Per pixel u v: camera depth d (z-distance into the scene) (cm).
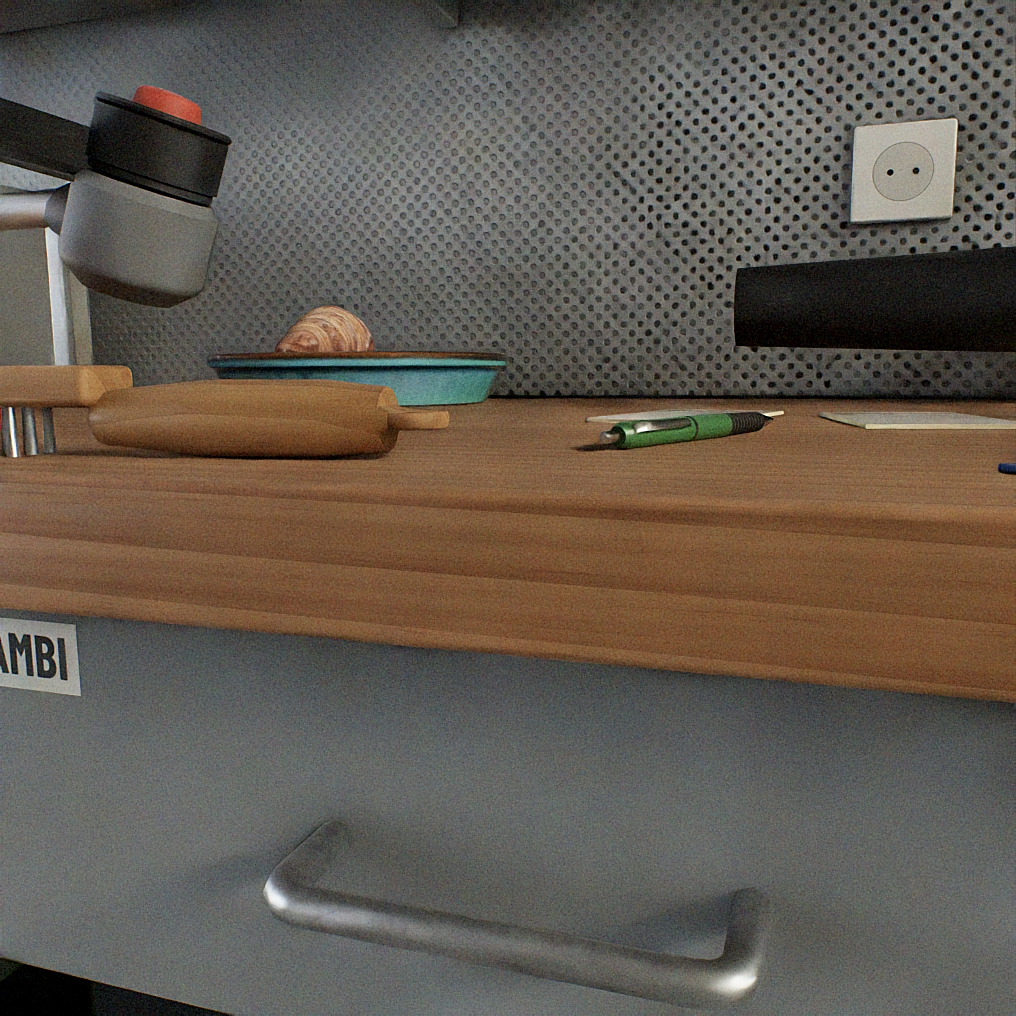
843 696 24.1
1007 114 80.8
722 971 22.2
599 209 94.9
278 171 103.7
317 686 29.2
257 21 102.0
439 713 28.0
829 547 19.7
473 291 98.4
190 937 32.3
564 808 27.1
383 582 23.2
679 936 26.5
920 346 71.1
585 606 21.6
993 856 23.5
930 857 24.0
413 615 23.1
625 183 93.8
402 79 97.7
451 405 79.7
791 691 24.6
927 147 82.3
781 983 25.7
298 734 29.7
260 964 31.5
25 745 33.5
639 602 21.2
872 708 24.0
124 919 33.1
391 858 29.2
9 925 35.0
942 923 24.1
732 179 88.7
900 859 24.3
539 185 94.6
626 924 27.0
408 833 28.9
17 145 67.5
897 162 83.1
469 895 28.5
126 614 25.9
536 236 95.5
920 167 82.6
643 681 25.8
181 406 30.5
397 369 74.7
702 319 91.4
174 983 32.8
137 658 31.3
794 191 87.1
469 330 99.1
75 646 32.1
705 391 92.2
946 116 82.3
